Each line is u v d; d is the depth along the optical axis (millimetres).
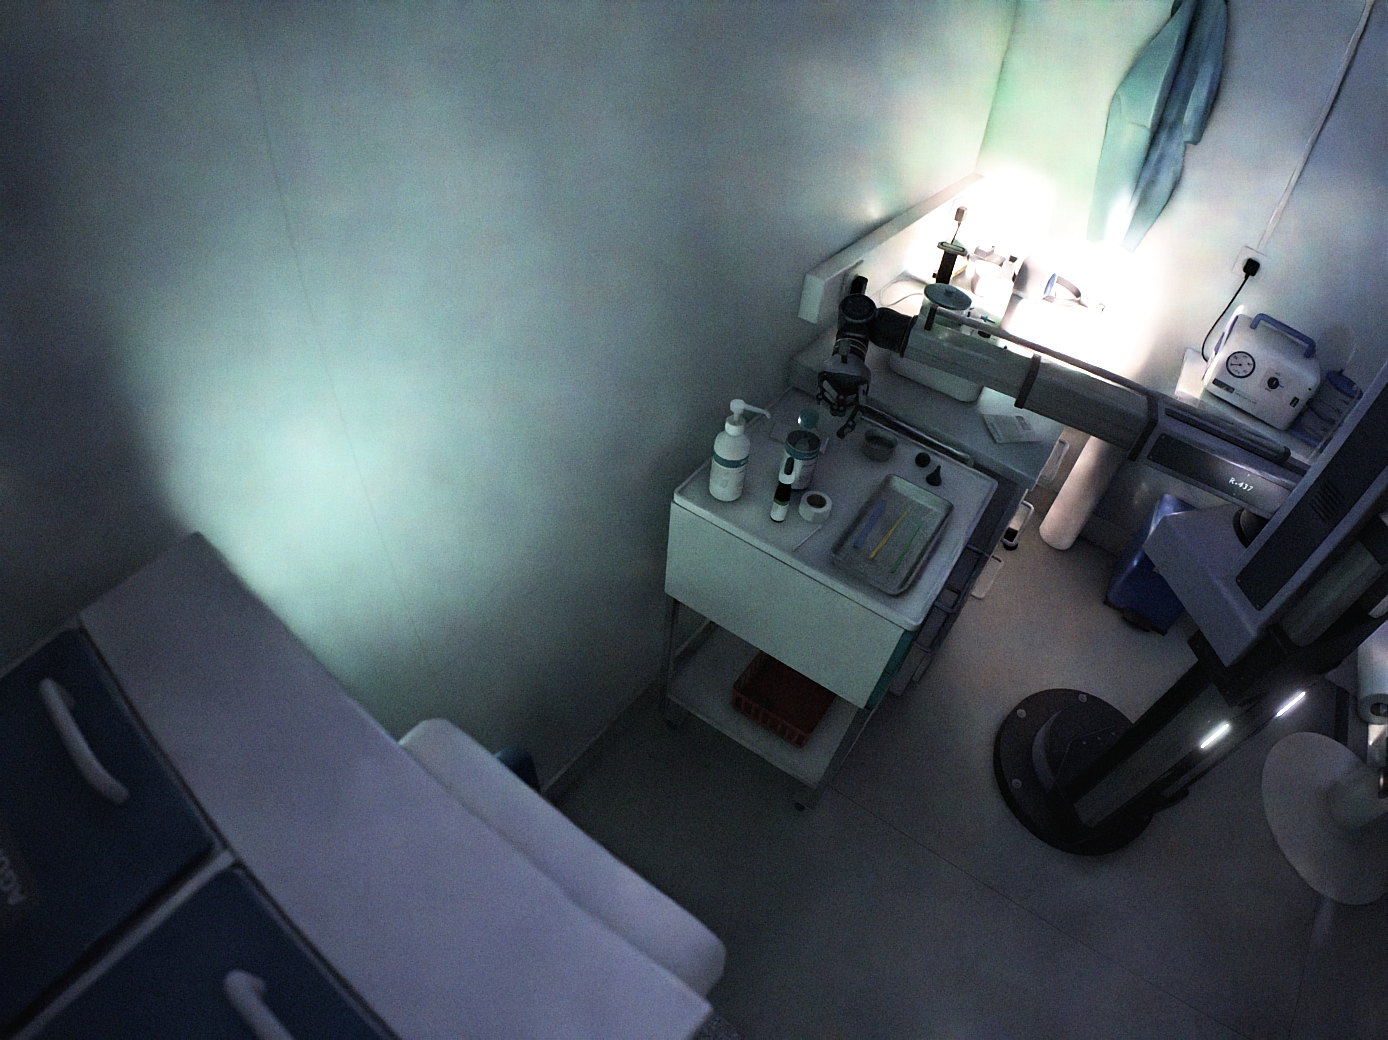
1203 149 1481
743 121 923
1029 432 1346
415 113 543
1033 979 1382
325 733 363
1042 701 1849
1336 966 1332
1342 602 869
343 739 362
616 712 1700
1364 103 1160
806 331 1484
